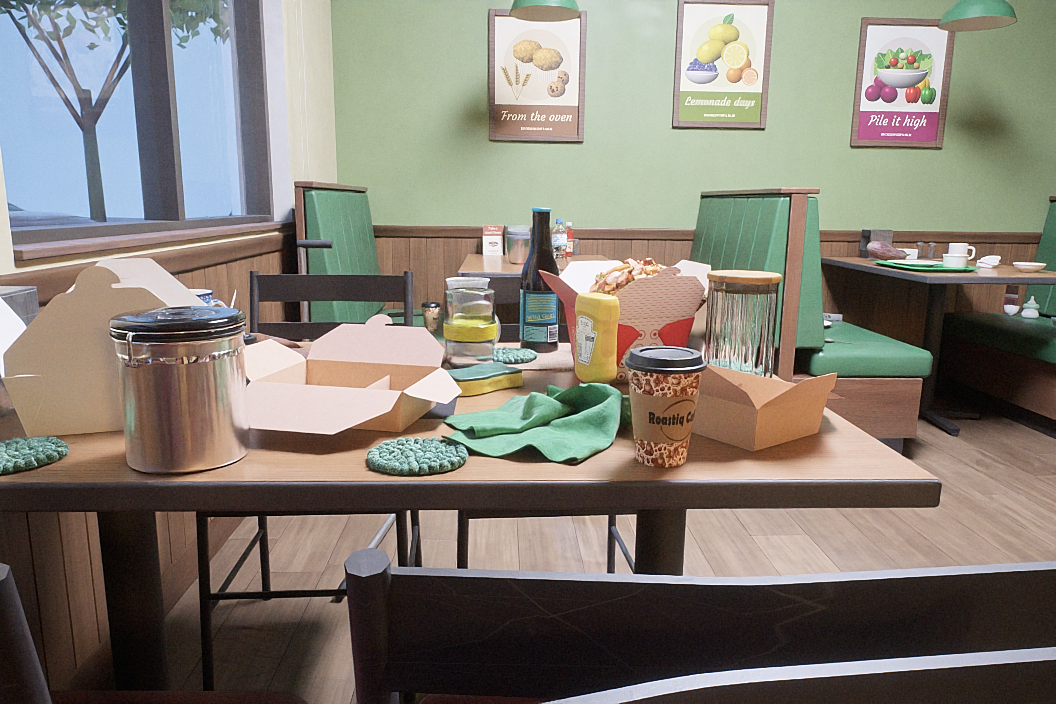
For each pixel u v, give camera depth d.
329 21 3.715
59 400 0.870
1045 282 3.071
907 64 3.904
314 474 0.767
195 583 2.053
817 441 0.895
